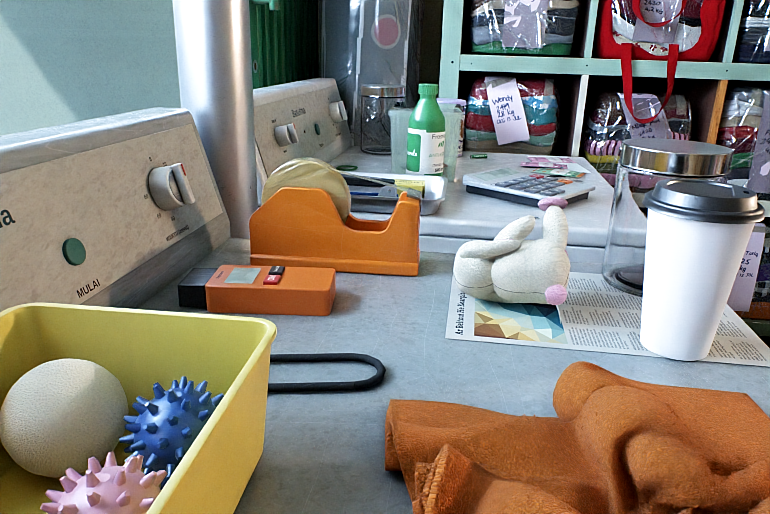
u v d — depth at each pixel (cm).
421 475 34.3
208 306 60.5
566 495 32.5
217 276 62.3
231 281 61.0
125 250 60.0
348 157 145.7
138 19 205.2
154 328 39.2
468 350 54.7
